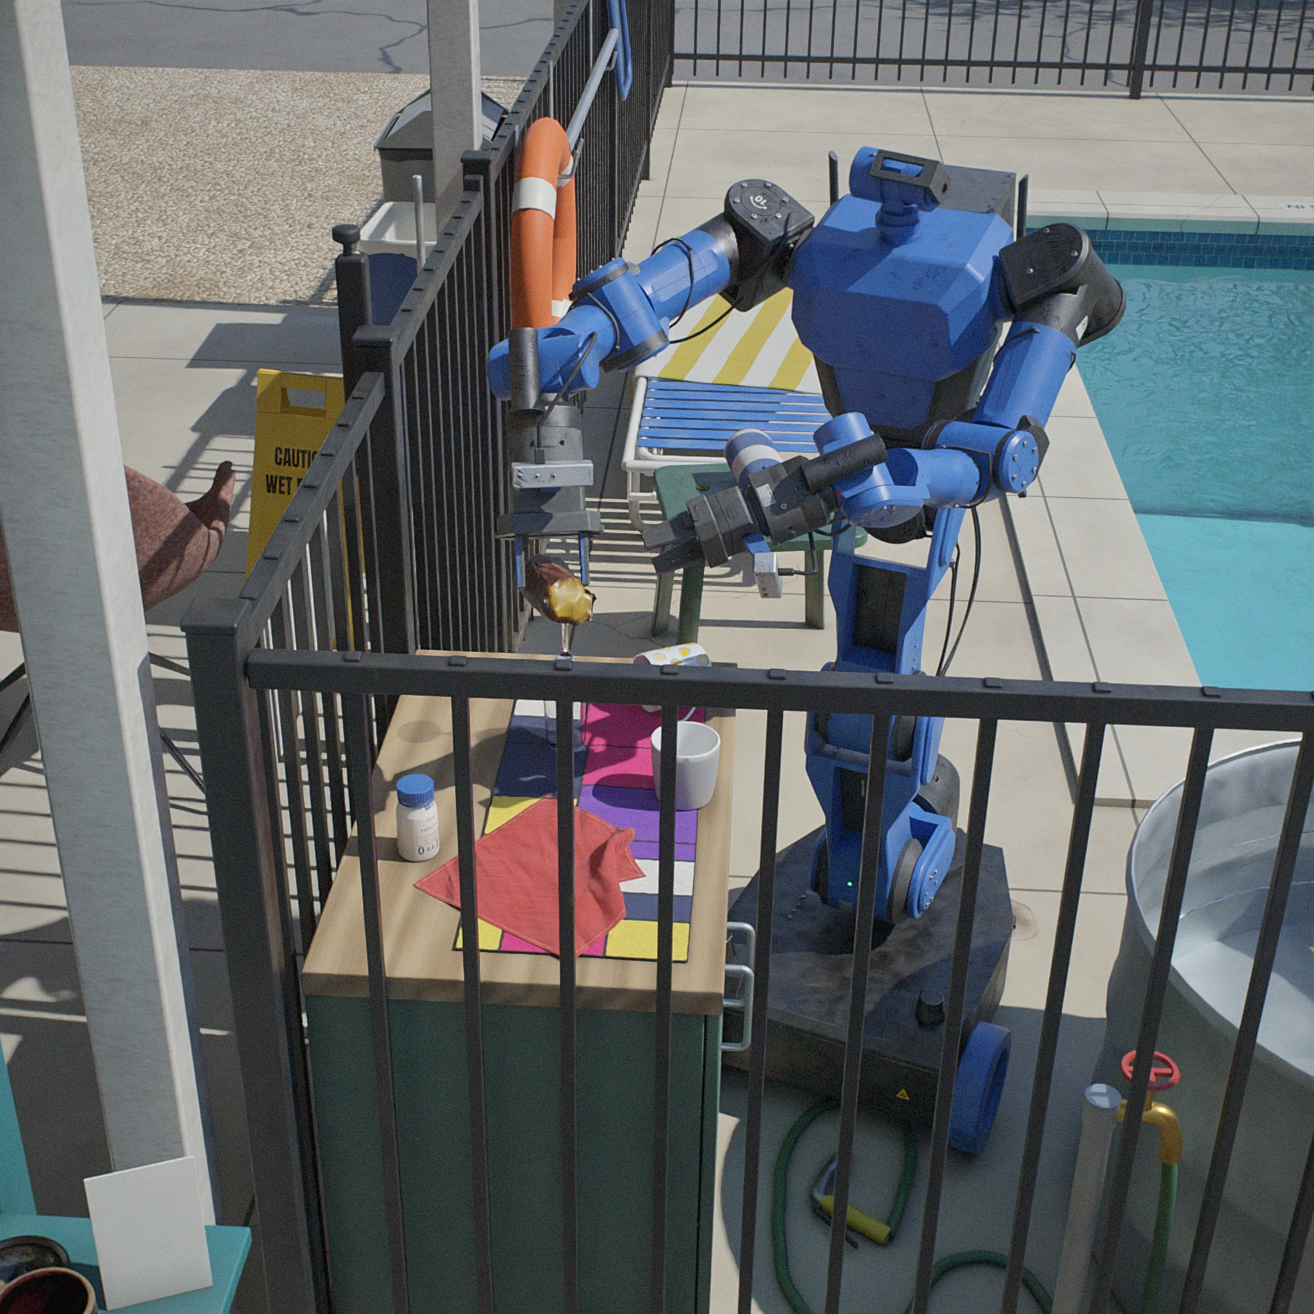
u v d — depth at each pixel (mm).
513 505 2161
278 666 1784
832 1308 2167
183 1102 1998
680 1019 2040
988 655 4340
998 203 2504
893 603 2784
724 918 2126
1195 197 7766
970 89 9623
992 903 3212
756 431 4122
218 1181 2151
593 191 5548
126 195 7689
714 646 4363
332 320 6353
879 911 3038
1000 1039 2860
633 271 2434
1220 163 8351
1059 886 3548
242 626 1781
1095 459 5312
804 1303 2640
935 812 3179
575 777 2372
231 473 3778
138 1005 1929
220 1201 2163
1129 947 2550
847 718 2827
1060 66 9413
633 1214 2187
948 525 2694
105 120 8823
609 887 2137
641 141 7619
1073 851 1837
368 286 2488
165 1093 1986
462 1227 2215
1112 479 5188
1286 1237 2314
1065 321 2366
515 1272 2246
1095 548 4799
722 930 2106
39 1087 3033
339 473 2225
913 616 2725
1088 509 5010
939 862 3084
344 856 2224
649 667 1781
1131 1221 2580
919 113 9138
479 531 3491
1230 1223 2384
